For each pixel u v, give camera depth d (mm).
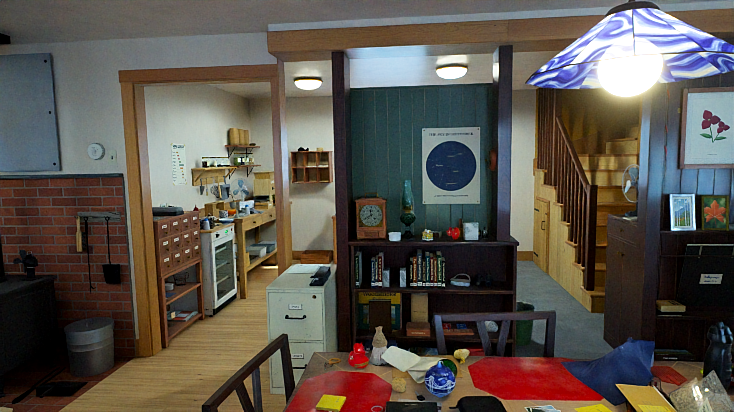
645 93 2953
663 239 3077
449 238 3259
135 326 3621
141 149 3494
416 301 3388
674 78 1292
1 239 3632
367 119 3413
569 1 2737
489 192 3375
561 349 3609
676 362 1713
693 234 3054
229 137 6114
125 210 3515
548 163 5888
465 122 3341
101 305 3600
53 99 3461
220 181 5779
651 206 2949
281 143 3332
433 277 3227
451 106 3339
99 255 3557
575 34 2855
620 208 5246
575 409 1411
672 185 3036
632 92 1145
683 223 2965
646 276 2998
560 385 1555
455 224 3426
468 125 3341
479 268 3399
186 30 3193
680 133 2988
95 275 3578
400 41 2970
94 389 3115
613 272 3581
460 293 3177
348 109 3273
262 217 5657
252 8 2754
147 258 3560
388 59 4268
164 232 3760
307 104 6751
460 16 2950
